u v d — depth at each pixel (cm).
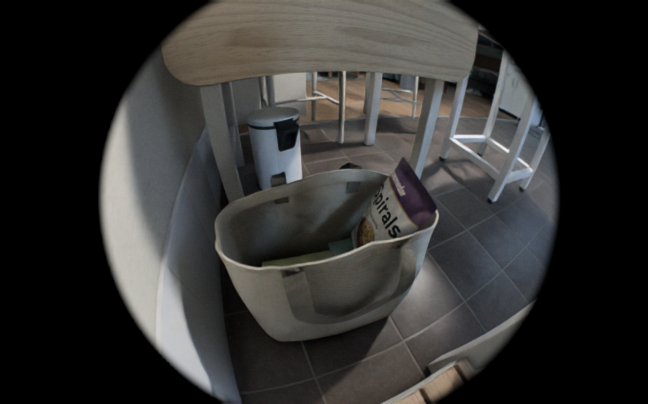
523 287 43.2
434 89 57.0
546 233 58.9
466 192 79.2
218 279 46.1
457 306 42.8
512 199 76.4
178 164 37.8
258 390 28.7
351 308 28.7
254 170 87.6
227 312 41.5
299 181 34.2
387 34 36.3
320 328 32.0
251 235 39.9
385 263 25.8
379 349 36.6
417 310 43.2
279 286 24.1
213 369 23.7
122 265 14.3
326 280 24.5
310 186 35.7
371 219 33.9
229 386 25.3
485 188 82.1
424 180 84.7
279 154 65.0
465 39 41.1
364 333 39.6
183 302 24.7
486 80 344.8
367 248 23.7
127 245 16.3
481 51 399.2
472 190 80.5
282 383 30.5
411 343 37.0
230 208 30.7
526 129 50.5
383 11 32.5
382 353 35.8
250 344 36.4
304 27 31.0
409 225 27.2
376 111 96.7
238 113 127.2
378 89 89.5
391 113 156.8
